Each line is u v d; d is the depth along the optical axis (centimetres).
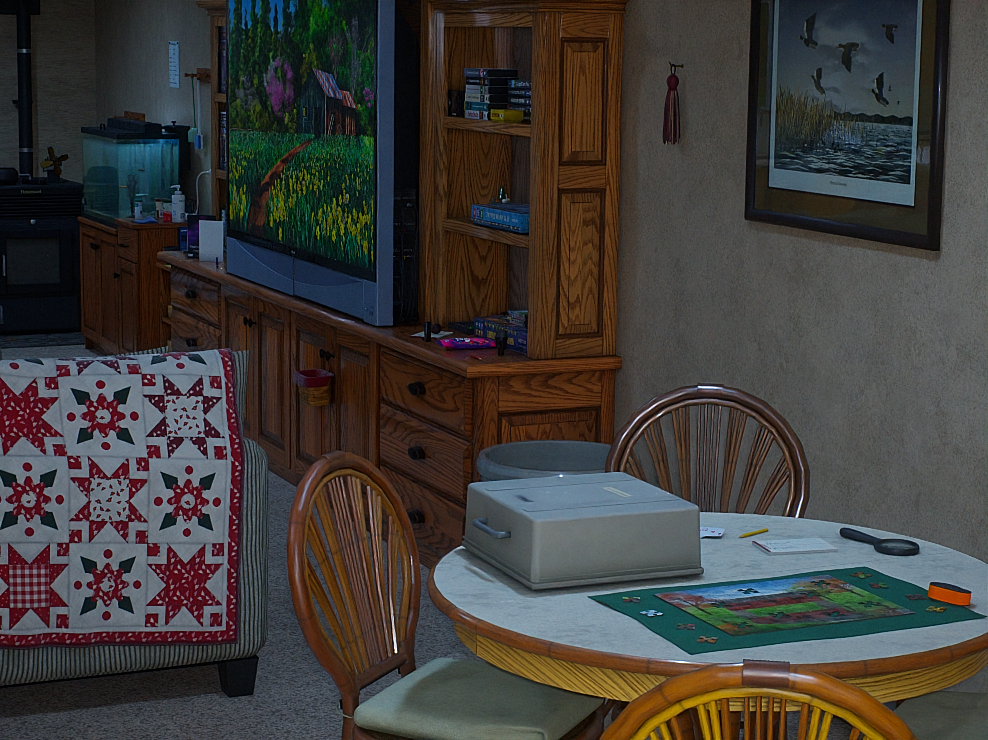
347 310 725.1
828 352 540.3
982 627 343.8
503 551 373.4
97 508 511.9
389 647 401.9
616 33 630.2
